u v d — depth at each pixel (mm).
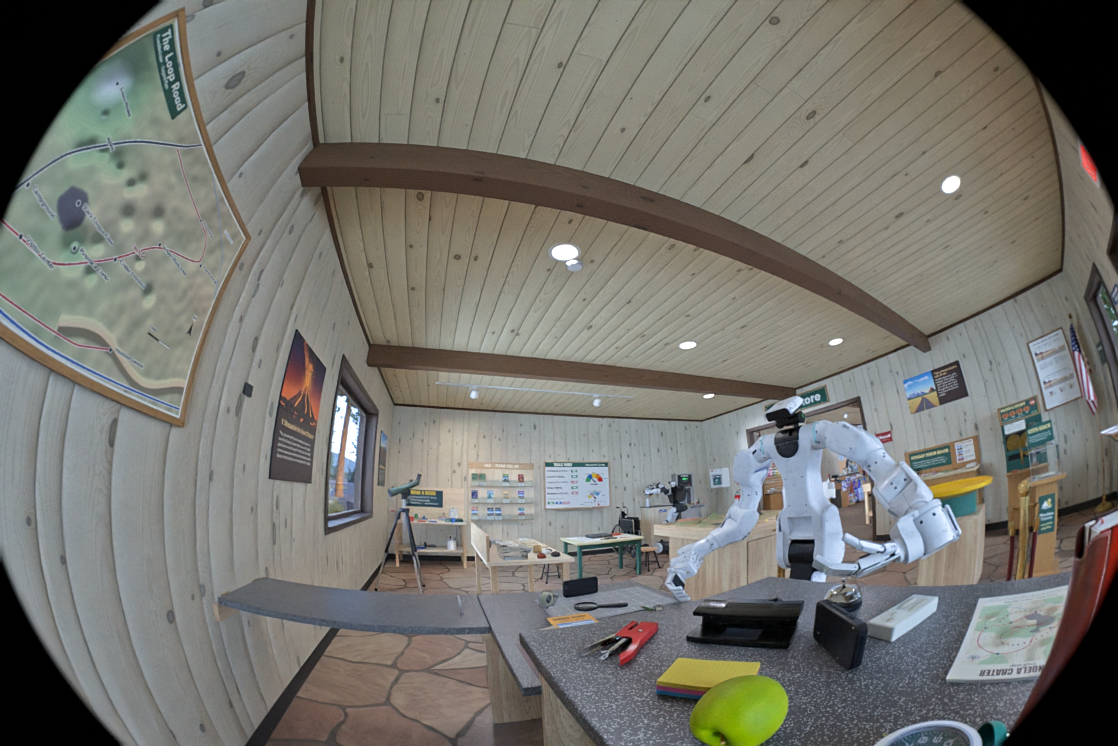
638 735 226
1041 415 1188
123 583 261
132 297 370
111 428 340
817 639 350
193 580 547
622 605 1069
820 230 1680
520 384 4697
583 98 1036
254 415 1103
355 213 1577
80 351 231
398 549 4347
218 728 272
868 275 2037
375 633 1897
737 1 474
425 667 1514
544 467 5964
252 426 1087
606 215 1508
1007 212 820
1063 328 956
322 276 1684
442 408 5755
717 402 5905
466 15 611
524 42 760
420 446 5456
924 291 2068
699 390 4398
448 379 4438
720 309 2772
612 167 1422
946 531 328
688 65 826
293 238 1199
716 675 311
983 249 1281
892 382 3445
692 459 7001
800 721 179
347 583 2300
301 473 1600
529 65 869
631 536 4328
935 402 2788
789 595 601
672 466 6798
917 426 3025
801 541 987
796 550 979
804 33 519
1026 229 813
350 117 977
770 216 1647
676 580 1103
